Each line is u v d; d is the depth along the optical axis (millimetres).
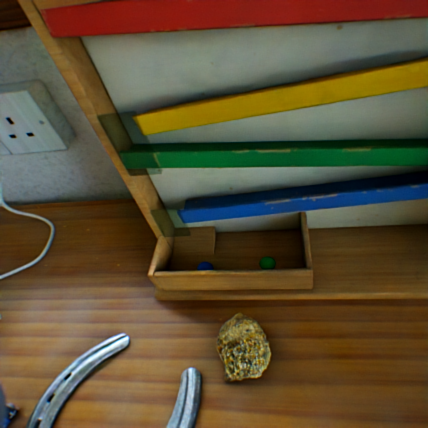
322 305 331
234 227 396
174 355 318
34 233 477
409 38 226
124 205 490
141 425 280
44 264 430
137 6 196
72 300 383
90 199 541
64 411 298
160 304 361
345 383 279
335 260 352
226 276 325
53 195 540
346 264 347
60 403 299
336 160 271
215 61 247
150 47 243
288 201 312
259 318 332
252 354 276
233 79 257
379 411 261
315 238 377
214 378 298
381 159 267
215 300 354
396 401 264
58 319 367
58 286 401
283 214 372
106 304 372
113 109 283
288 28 227
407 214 357
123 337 335
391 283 324
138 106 281
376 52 234
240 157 276
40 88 384
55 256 437
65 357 334
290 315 329
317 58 240
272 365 298
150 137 305
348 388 276
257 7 192
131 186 316
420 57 235
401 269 333
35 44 356
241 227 395
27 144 422
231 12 195
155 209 353
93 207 498
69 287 397
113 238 444
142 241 432
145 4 195
